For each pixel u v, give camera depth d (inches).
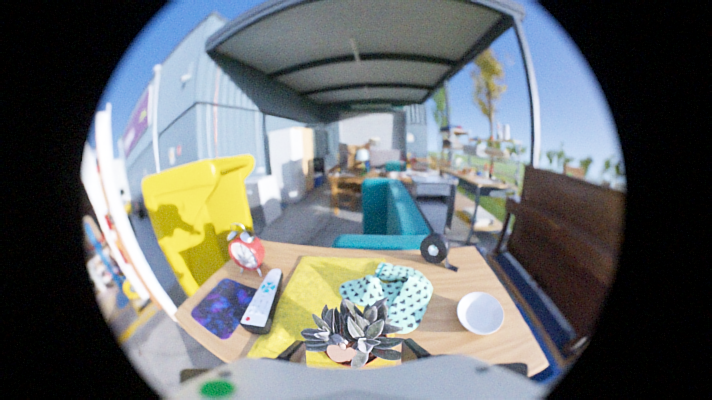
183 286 27.94
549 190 31.28
